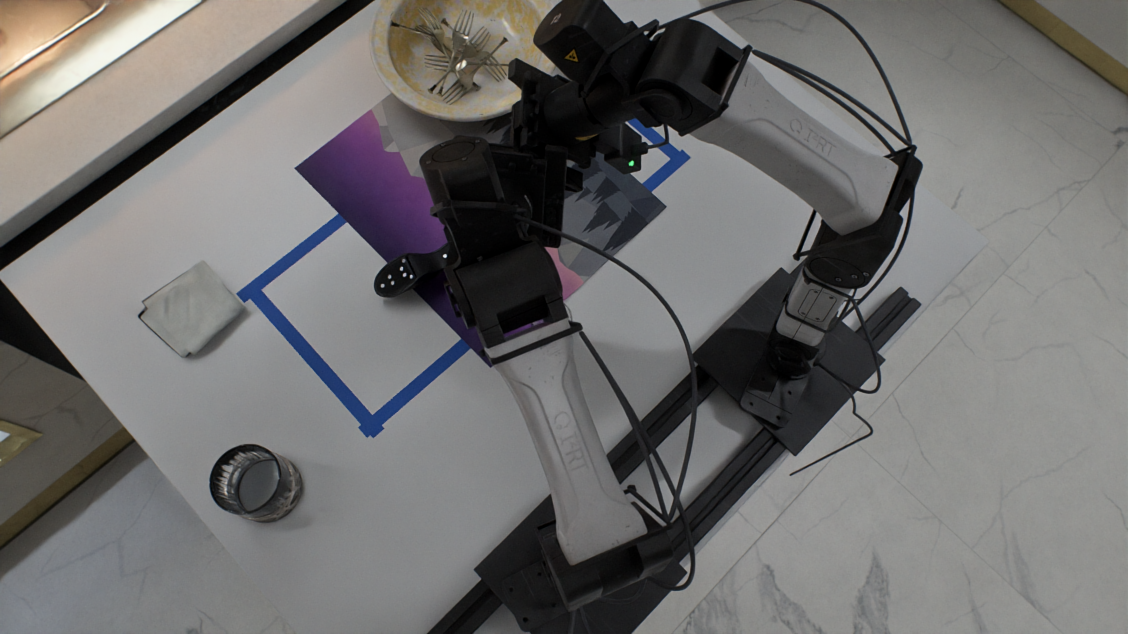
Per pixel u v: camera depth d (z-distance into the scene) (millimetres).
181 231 1277
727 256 1289
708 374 1184
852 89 2411
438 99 1360
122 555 1945
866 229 753
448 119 1272
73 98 1305
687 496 1170
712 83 718
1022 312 2203
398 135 1338
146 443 1172
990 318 2195
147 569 1936
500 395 1208
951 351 2163
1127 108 2415
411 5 1367
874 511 2025
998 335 2180
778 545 1993
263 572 1121
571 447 639
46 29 1451
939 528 2017
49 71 1314
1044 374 2150
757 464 1146
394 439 1184
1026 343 2176
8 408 1588
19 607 1903
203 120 1412
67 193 1282
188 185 1302
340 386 1206
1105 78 2442
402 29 1368
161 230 1277
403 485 1163
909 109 2395
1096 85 2437
